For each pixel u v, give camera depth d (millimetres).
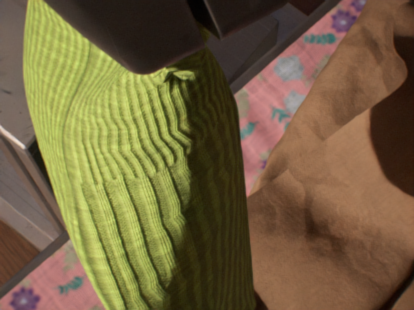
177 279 286
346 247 565
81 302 571
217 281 312
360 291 553
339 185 576
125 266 274
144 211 264
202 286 301
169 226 270
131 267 275
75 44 249
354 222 574
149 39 198
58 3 190
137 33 197
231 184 288
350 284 554
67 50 251
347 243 566
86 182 259
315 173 577
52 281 575
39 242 1358
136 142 245
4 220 1368
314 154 577
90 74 248
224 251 307
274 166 579
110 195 260
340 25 613
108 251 271
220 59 1304
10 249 1497
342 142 573
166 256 277
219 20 201
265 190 570
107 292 279
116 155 249
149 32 197
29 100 271
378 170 570
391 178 568
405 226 569
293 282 553
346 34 595
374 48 587
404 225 569
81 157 254
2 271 1489
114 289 278
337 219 574
